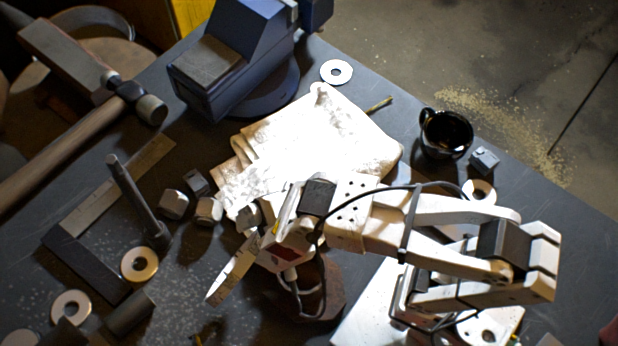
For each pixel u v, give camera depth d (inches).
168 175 26.61
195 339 22.02
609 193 64.16
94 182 26.39
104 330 22.86
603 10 79.25
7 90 65.08
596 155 66.79
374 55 74.70
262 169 25.37
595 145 67.52
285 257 17.13
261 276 23.66
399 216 15.07
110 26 66.35
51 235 24.56
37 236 24.97
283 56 28.17
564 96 71.33
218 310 23.30
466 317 19.08
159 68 29.99
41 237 24.50
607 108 70.39
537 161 66.27
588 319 23.19
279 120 27.37
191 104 26.82
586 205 25.91
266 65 27.24
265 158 25.81
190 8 64.32
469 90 71.69
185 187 26.28
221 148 27.41
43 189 26.19
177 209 24.54
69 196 26.01
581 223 25.43
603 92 71.69
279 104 28.12
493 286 14.81
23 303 23.41
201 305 23.41
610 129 68.74
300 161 25.56
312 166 25.42
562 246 24.85
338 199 15.20
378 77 29.75
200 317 23.15
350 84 29.50
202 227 25.23
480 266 13.81
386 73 73.12
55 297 23.55
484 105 70.47
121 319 21.98
